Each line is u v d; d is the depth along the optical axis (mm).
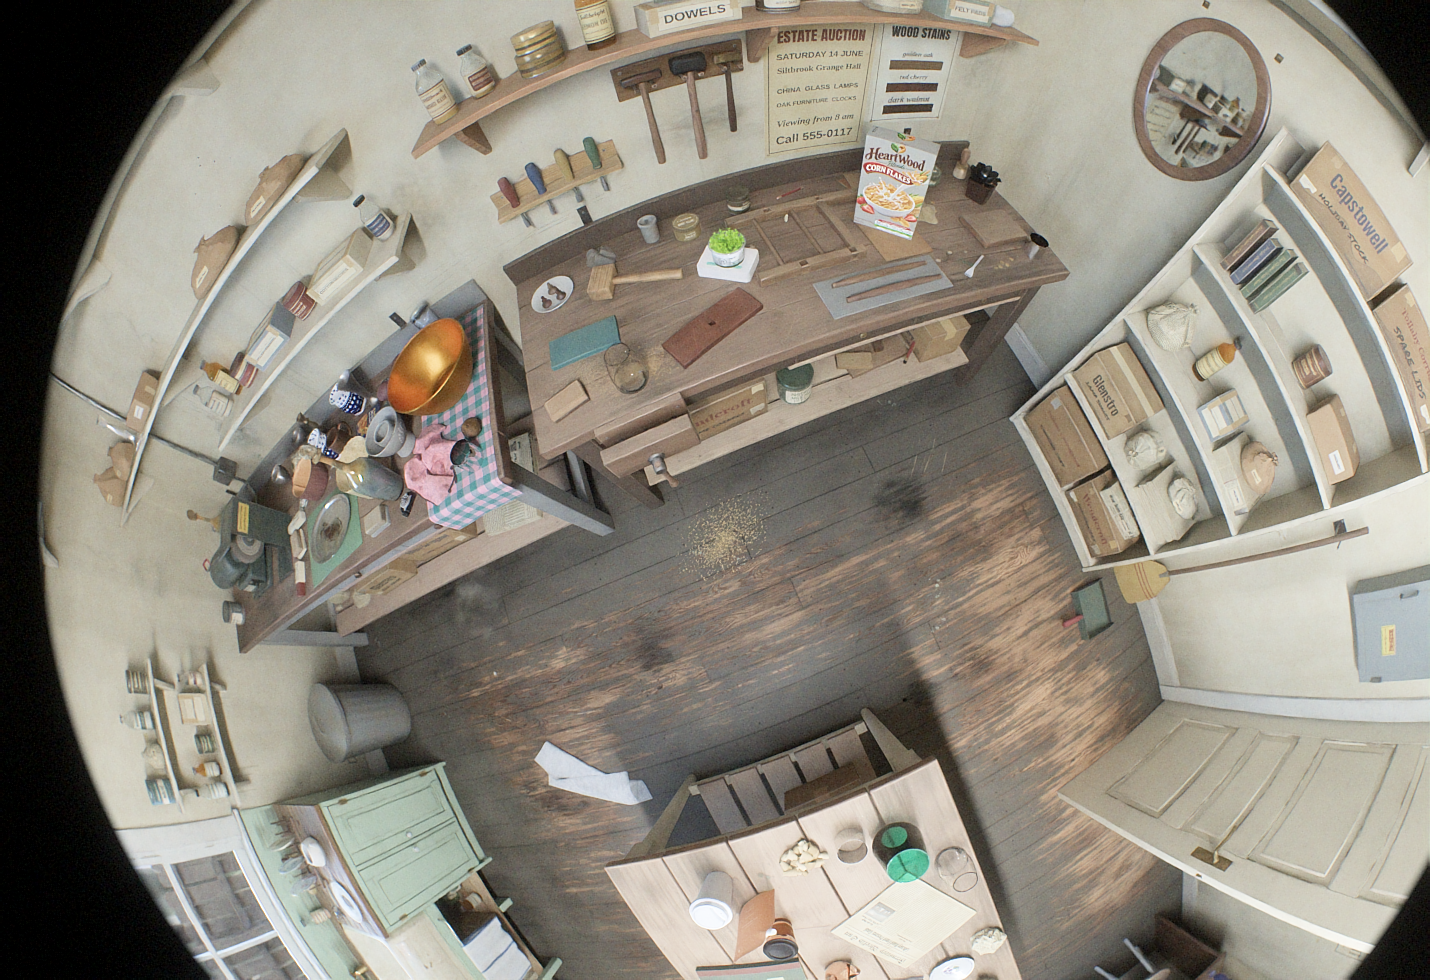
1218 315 814
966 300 1075
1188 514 1104
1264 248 457
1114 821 1034
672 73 656
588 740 1585
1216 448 878
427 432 928
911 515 1800
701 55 620
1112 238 1092
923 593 1722
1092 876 1308
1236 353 802
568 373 1005
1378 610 319
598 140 790
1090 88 737
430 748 1535
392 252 606
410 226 699
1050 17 558
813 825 819
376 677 1613
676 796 1308
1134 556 1377
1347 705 407
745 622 1707
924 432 1888
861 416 1908
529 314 1061
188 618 520
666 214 1115
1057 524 1777
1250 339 725
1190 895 1055
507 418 1699
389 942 518
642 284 1068
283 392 774
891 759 1003
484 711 1601
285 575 844
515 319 1235
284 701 984
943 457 1859
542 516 1587
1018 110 1002
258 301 478
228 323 422
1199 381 954
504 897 1329
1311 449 498
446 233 794
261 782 600
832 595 1728
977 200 1142
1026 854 1394
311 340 734
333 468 947
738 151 1000
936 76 844
